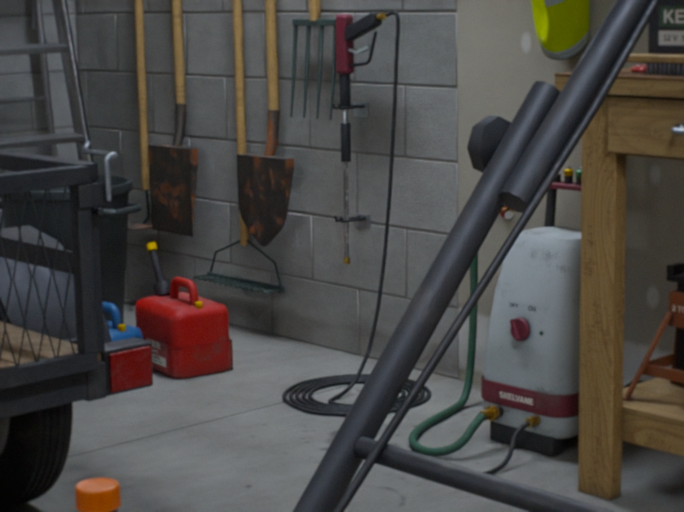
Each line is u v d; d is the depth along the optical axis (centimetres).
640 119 292.6
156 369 428.0
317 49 440.1
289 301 465.3
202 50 481.4
